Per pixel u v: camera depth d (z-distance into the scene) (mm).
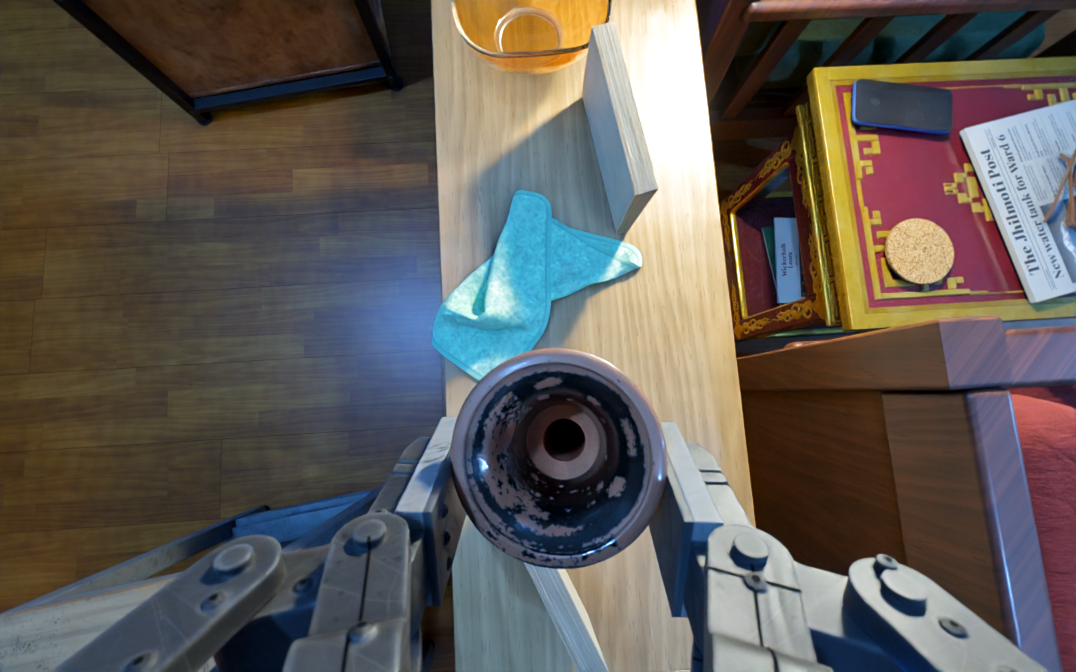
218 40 1026
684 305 513
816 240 754
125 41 971
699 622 73
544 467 113
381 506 87
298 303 1171
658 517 96
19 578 1078
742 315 1059
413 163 1223
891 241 667
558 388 98
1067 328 571
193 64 1075
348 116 1237
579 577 475
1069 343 567
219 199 1202
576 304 511
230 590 63
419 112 1242
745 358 641
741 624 58
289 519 963
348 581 64
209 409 1134
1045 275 663
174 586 64
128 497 1105
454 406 495
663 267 518
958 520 317
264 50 1077
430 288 1182
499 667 463
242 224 1194
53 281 1167
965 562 313
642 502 87
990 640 55
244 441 1126
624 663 466
